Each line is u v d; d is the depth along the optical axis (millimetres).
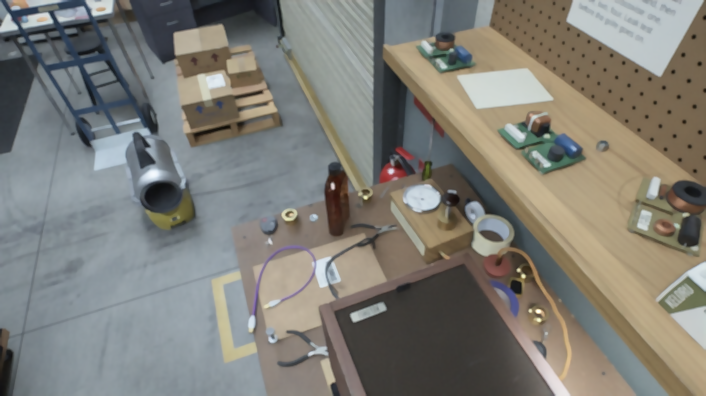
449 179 1219
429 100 734
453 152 1310
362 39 1685
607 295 458
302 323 920
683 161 594
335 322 624
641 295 463
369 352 593
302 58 2963
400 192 1093
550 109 704
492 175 609
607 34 652
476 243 1028
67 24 2371
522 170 605
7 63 3567
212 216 2295
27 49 3740
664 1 557
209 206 2347
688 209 526
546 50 784
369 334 611
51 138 2824
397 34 1209
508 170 606
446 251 1017
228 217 2286
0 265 2111
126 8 3884
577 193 571
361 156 2208
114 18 3962
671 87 581
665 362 407
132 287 2000
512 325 612
